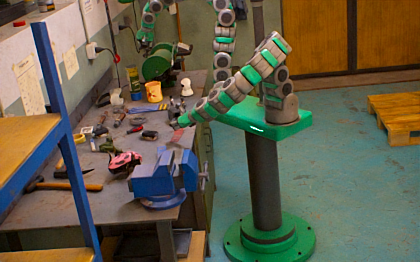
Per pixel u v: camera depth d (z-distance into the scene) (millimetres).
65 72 2667
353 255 2816
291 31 5543
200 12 5128
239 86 2020
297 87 5523
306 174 3721
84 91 2939
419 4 5361
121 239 2854
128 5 4201
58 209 1883
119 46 3804
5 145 1174
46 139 1204
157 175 1768
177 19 5048
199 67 5355
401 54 5579
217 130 4674
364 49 5579
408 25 5452
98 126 2568
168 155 1817
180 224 2929
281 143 4259
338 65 5664
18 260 1491
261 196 2796
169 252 1831
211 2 2560
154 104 2851
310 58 5650
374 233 2978
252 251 2877
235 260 2850
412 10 5388
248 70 2009
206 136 3201
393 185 3444
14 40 2121
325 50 5606
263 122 2472
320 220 3162
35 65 2306
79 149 2382
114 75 3601
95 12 3278
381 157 3831
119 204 1866
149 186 1797
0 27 2352
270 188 2776
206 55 5300
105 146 2319
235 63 5317
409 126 3939
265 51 2015
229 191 3622
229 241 2990
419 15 5405
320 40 5565
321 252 2872
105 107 2900
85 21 3001
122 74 3823
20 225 1809
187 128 2468
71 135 1367
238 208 3400
